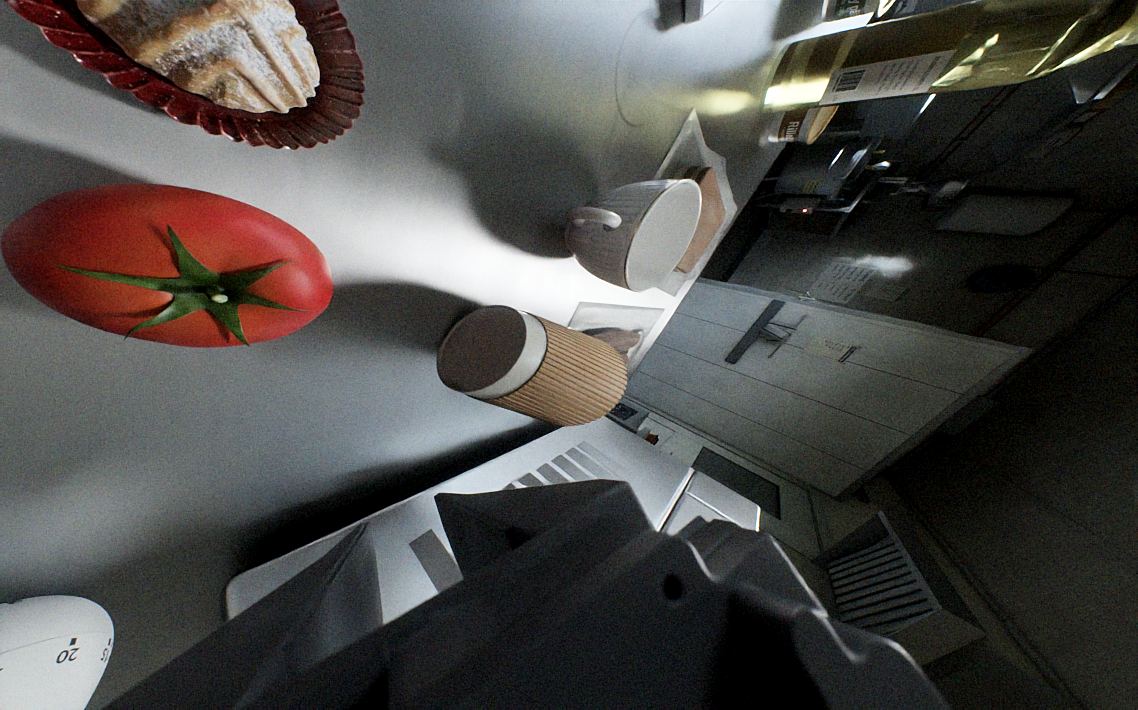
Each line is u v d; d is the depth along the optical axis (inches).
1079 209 101.11
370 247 5.15
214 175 3.53
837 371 96.96
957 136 83.78
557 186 7.23
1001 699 40.88
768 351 108.42
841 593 55.32
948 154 91.59
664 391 132.85
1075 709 41.35
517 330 6.11
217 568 6.82
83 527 4.63
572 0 5.10
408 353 7.04
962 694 42.98
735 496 14.13
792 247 149.85
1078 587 59.54
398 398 7.65
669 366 131.13
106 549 5.03
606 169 8.06
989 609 67.45
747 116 11.87
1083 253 101.24
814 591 59.18
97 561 5.04
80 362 3.65
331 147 4.09
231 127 3.29
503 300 8.25
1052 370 98.86
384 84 4.09
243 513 6.46
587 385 7.22
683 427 122.82
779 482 99.07
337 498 8.25
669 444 104.68
